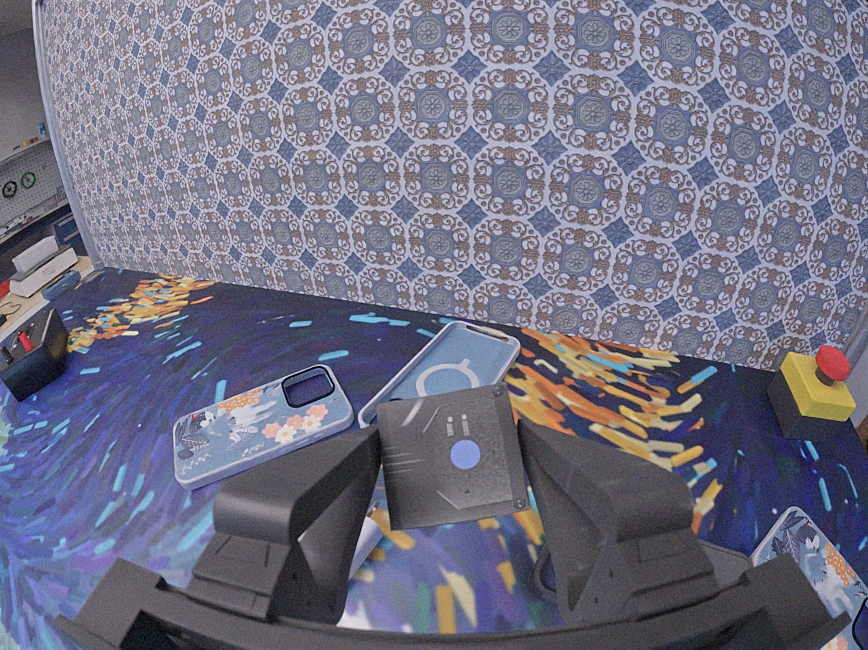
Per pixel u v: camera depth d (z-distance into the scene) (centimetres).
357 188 36.3
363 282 43.3
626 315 34.1
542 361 34.9
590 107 24.6
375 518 23.0
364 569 20.0
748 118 19.3
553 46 22.6
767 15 13.3
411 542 21.5
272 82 31.5
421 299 41.9
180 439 27.1
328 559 9.1
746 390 28.6
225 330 42.1
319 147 34.7
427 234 36.8
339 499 11.0
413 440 12.6
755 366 30.8
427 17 24.0
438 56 26.0
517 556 20.2
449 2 22.7
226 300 48.2
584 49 21.9
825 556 12.9
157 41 30.9
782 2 11.8
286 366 36.2
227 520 6.5
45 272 89.7
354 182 36.0
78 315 49.5
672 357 33.8
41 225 173.1
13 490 20.4
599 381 32.1
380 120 31.2
